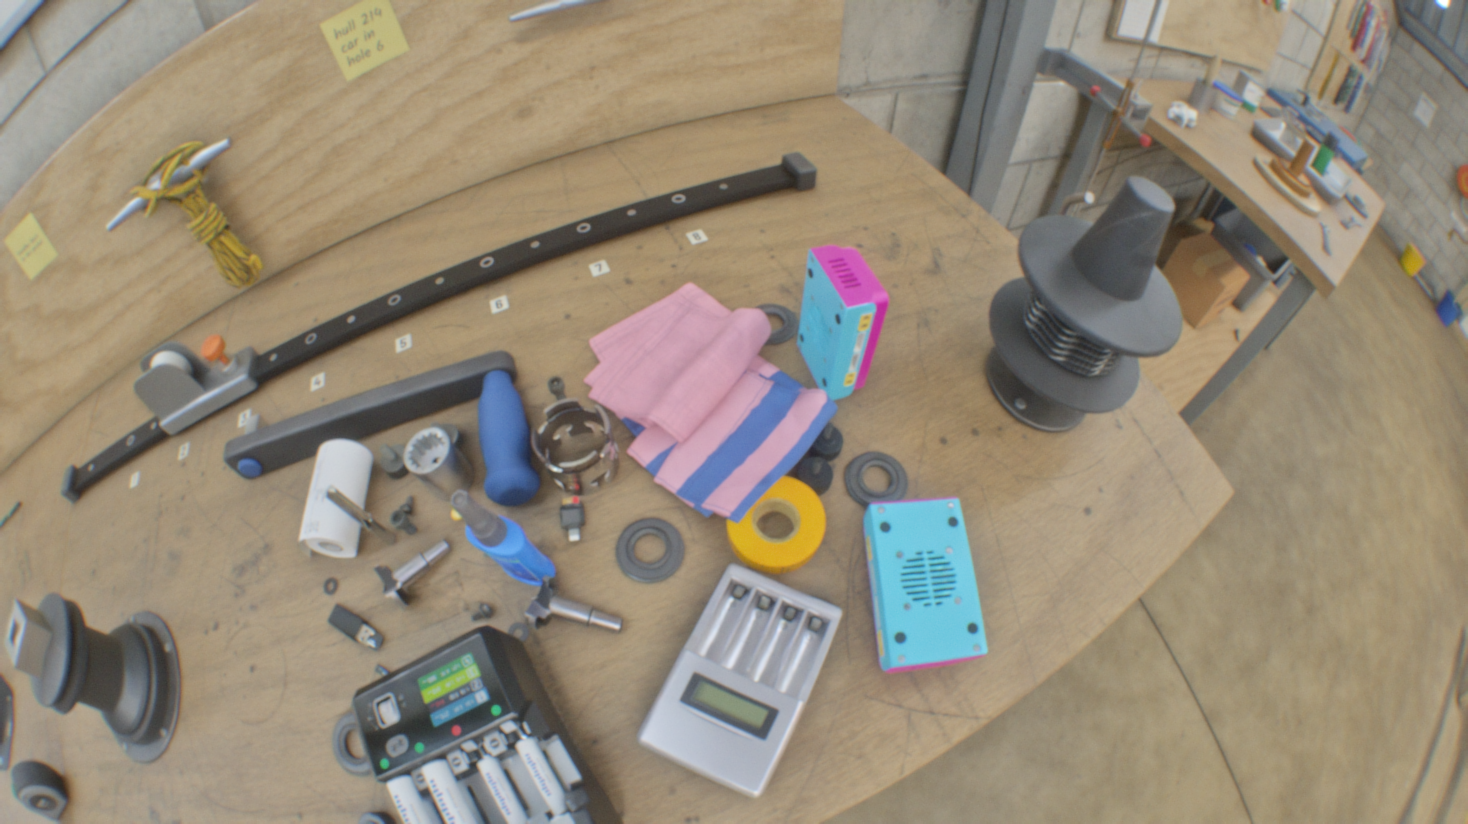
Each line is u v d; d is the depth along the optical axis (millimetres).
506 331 461
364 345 461
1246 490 1249
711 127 653
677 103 635
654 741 256
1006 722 995
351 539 330
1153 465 365
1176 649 1022
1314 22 943
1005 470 372
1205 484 351
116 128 285
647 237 525
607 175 594
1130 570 319
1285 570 1076
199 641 292
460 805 206
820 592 330
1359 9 817
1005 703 280
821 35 624
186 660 281
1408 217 2134
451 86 493
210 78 329
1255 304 1403
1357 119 2247
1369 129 2238
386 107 473
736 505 335
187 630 296
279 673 288
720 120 664
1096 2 732
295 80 392
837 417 402
